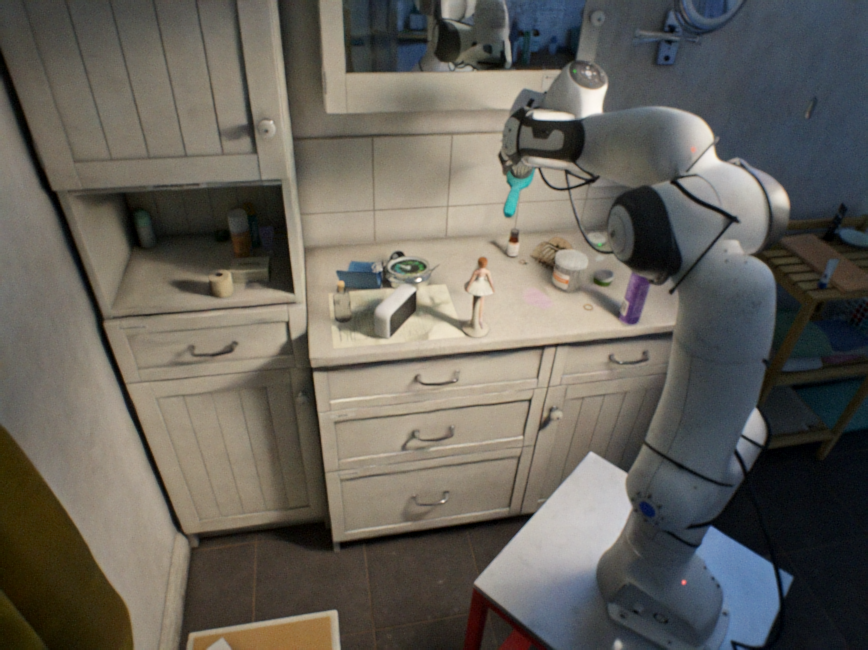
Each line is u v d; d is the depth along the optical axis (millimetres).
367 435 1529
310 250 1636
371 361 1368
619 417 1689
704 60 1547
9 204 957
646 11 1441
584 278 1584
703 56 1540
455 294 1502
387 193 1599
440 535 1913
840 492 2103
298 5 1290
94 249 1216
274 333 1380
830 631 1707
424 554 1858
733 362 676
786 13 1510
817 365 1895
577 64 1016
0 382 886
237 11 965
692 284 684
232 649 1184
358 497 1682
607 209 1768
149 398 1417
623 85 1548
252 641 1198
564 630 954
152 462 1588
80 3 914
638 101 1584
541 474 1773
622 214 702
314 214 1596
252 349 1396
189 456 1573
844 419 2086
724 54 1547
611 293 1535
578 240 1740
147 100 1021
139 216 1425
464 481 1732
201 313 1310
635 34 1381
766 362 692
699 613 909
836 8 1526
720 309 657
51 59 953
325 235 1640
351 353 1311
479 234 1735
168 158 1083
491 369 1469
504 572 1029
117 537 1291
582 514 1127
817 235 1938
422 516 1800
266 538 1877
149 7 937
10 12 896
